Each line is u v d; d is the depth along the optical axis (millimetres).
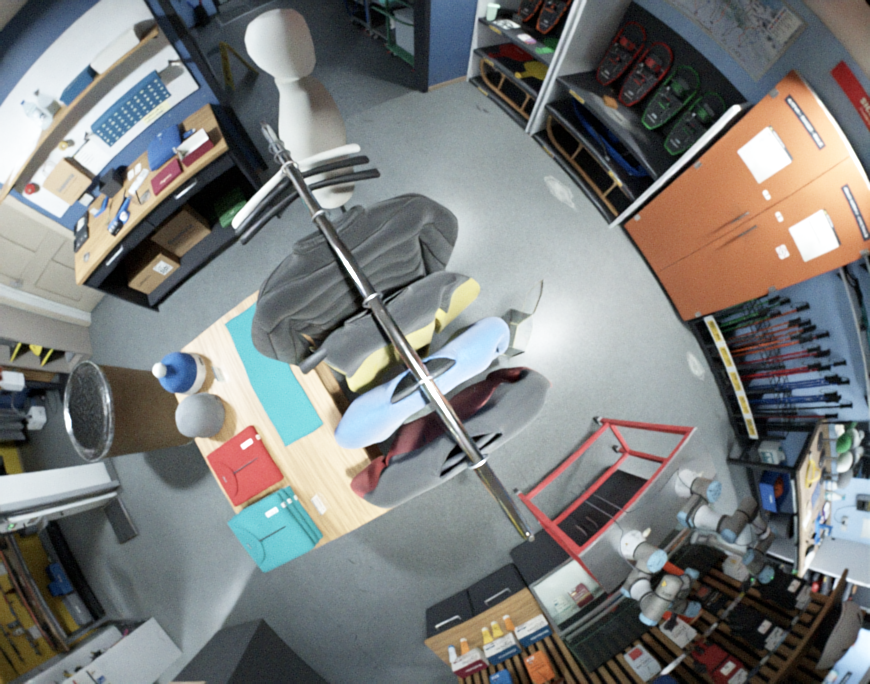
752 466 1603
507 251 2188
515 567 1767
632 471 1949
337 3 2840
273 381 1253
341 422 679
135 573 1751
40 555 1388
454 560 1870
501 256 2182
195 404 1087
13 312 1143
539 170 2304
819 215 613
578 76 1663
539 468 1966
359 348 677
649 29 1041
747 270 1273
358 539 1893
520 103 2376
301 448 1217
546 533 1751
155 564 1788
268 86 2503
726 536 605
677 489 994
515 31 1674
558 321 2114
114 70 735
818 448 1049
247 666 1177
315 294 753
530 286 2150
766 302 1368
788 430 1460
